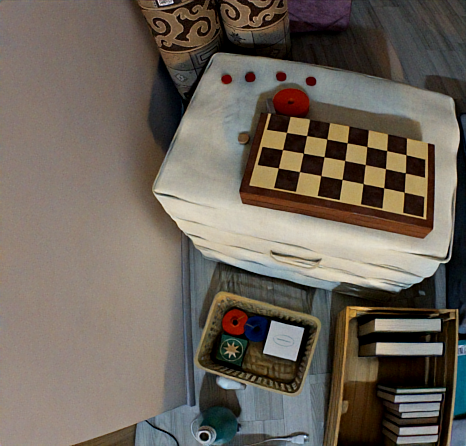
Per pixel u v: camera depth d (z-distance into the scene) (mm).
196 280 1330
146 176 1003
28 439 367
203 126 882
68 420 469
